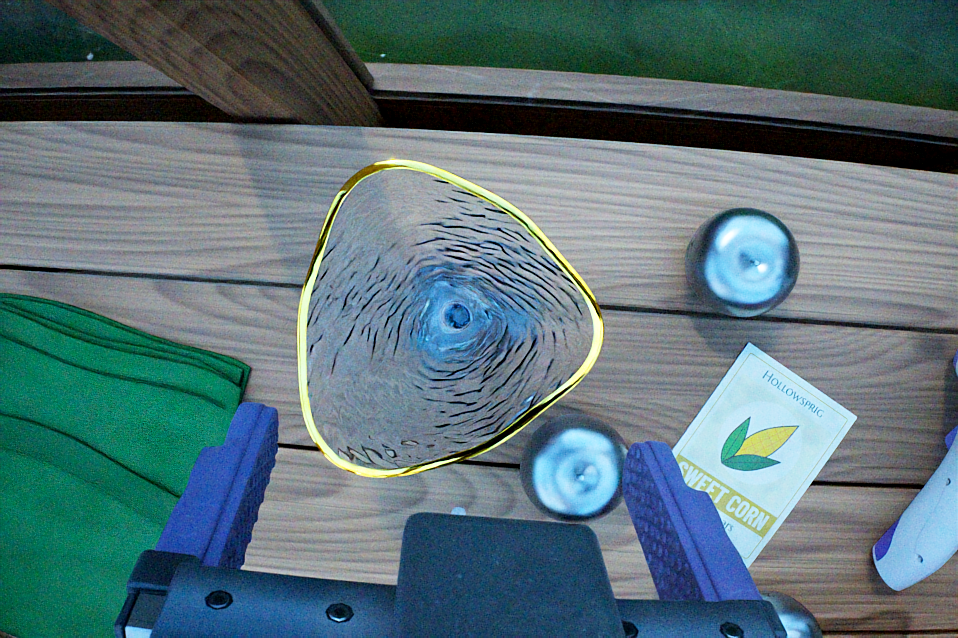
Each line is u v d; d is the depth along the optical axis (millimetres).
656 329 439
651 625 132
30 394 440
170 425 437
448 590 104
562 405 443
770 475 436
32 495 441
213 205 449
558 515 389
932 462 433
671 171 436
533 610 103
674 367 439
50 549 441
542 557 114
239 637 115
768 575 440
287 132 446
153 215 451
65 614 441
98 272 1008
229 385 436
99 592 439
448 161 442
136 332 450
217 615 119
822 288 434
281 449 452
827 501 437
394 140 443
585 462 384
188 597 121
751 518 437
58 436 436
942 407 432
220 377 436
